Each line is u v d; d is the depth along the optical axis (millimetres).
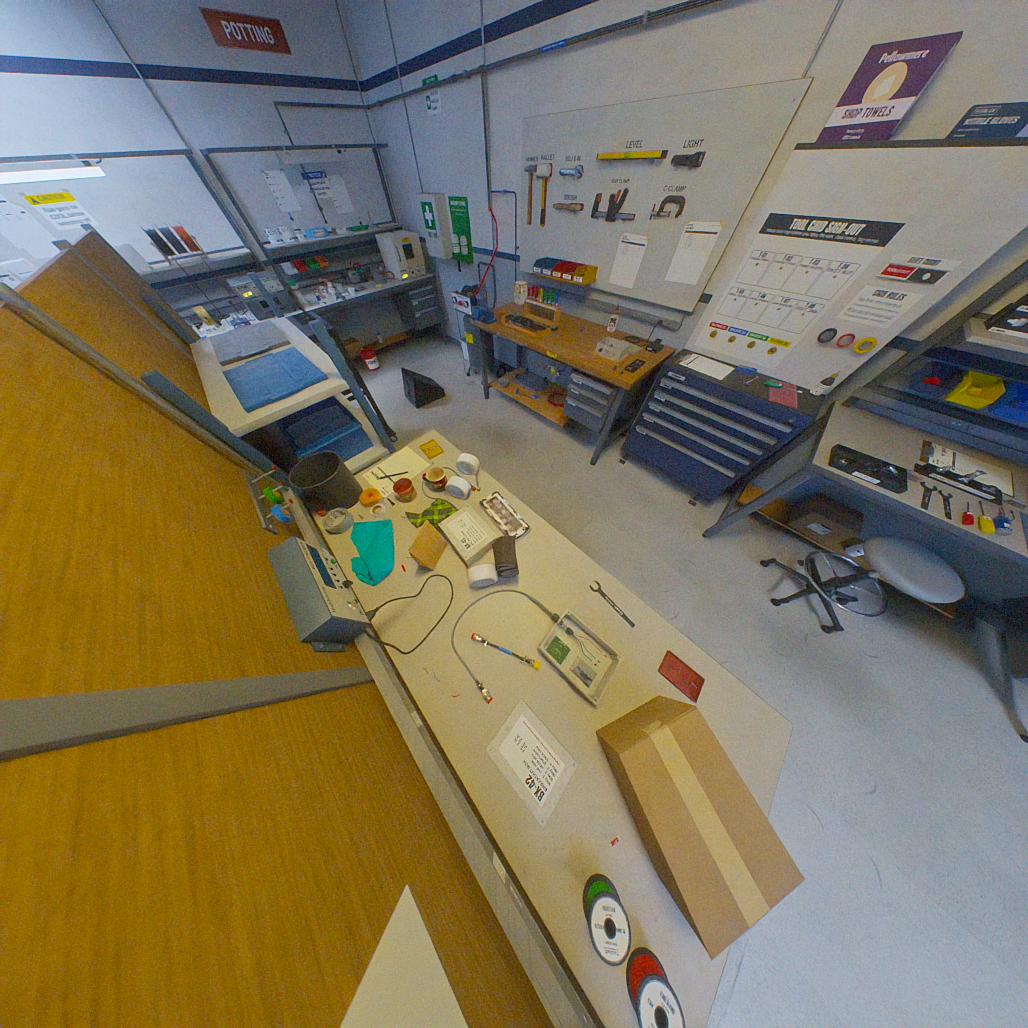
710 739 496
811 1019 805
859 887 957
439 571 892
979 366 1048
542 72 1473
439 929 315
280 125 2197
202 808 218
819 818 1067
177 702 248
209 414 729
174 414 614
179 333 1163
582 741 620
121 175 1855
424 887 339
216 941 176
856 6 826
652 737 501
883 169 889
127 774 196
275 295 2405
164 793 205
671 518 1991
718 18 1008
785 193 1065
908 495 1017
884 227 952
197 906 180
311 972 203
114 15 1544
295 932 212
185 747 237
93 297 712
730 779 462
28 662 192
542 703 667
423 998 249
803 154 983
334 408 1252
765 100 1028
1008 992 812
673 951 445
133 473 411
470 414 2871
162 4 1616
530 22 1384
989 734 1194
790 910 934
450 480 1014
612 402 1783
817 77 942
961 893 935
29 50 1450
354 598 667
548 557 911
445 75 1841
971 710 1250
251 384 912
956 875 960
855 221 988
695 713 520
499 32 1497
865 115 862
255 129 2125
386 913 279
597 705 661
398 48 1956
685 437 1761
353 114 2433
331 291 2844
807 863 998
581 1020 338
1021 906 909
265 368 982
